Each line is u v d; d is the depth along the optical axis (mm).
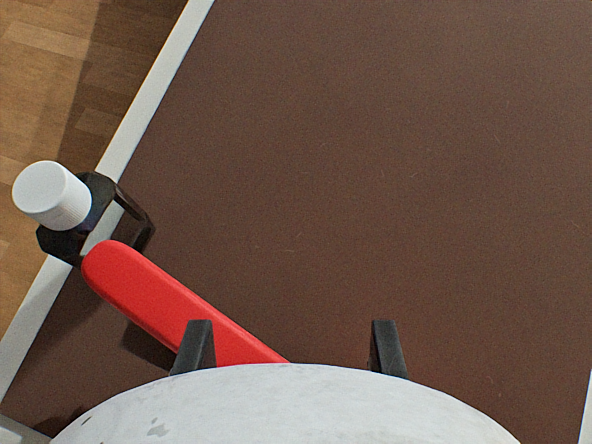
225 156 295
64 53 1376
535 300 247
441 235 264
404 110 293
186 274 271
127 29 1383
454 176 275
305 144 292
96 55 1362
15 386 258
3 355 269
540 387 233
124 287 183
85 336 264
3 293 1138
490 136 282
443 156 280
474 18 312
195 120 306
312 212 276
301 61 313
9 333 273
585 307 244
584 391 230
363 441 51
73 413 251
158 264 275
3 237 1190
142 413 58
